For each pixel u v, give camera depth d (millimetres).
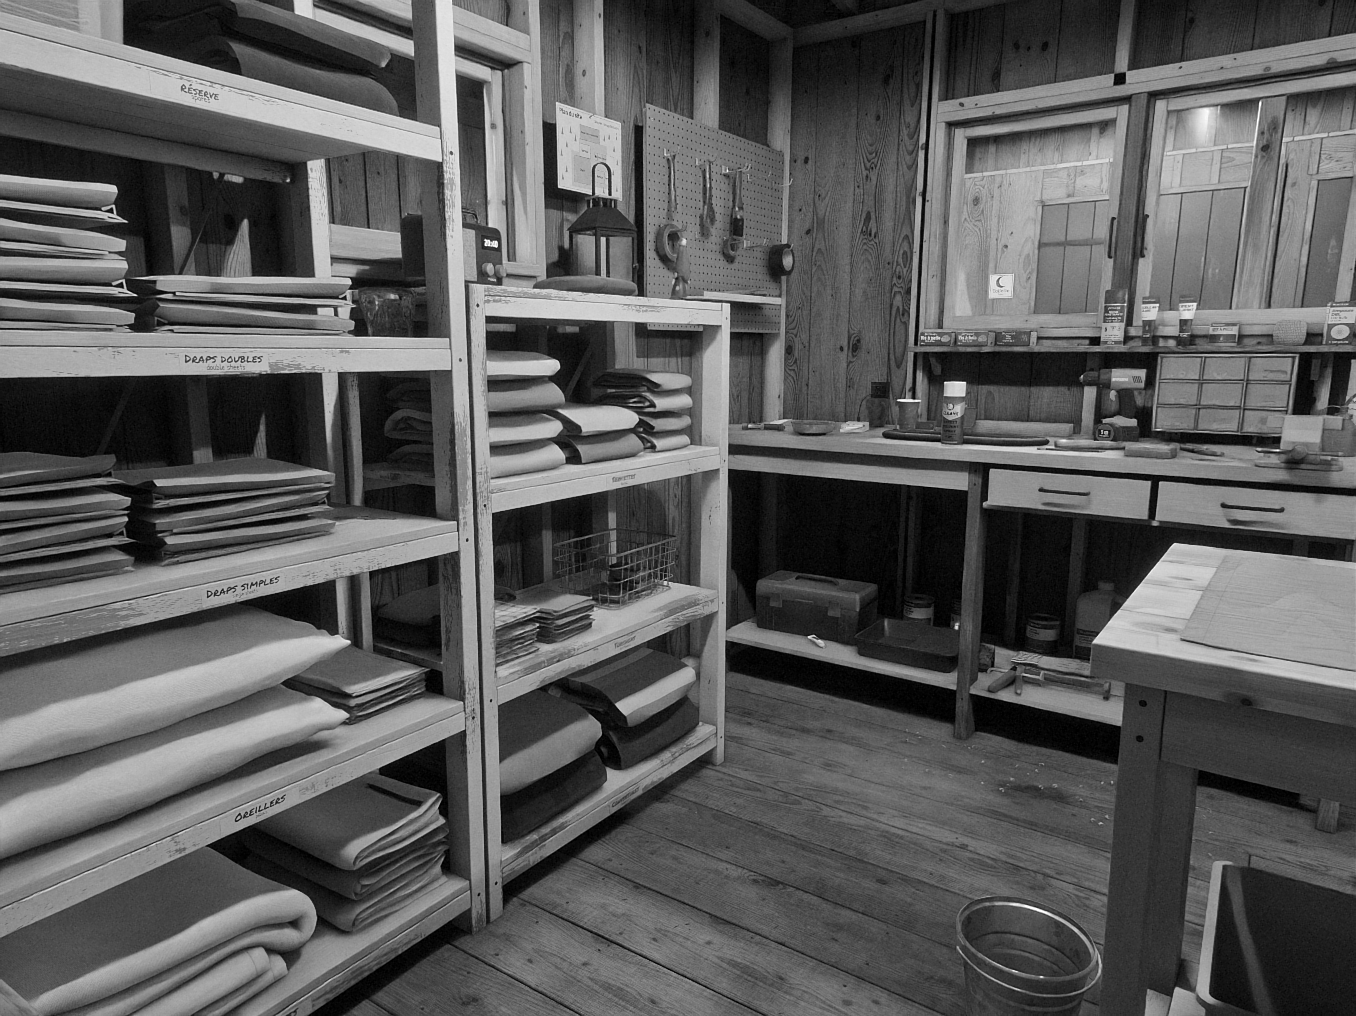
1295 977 1343
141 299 1386
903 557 3507
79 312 1237
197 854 1670
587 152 2597
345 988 1641
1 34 1095
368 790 1902
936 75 3191
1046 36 3055
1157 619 1063
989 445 2736
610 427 2147
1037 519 3284
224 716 1475
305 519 1598
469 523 1758
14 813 1234
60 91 1358
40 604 1185
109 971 1353
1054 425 3000
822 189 3568
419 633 2060
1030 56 3090
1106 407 3105
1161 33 2876
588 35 2593
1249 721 939
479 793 1858
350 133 1471
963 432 2917
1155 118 2900
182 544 1390
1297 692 882
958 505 3438
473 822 1853
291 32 1420
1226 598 1143
